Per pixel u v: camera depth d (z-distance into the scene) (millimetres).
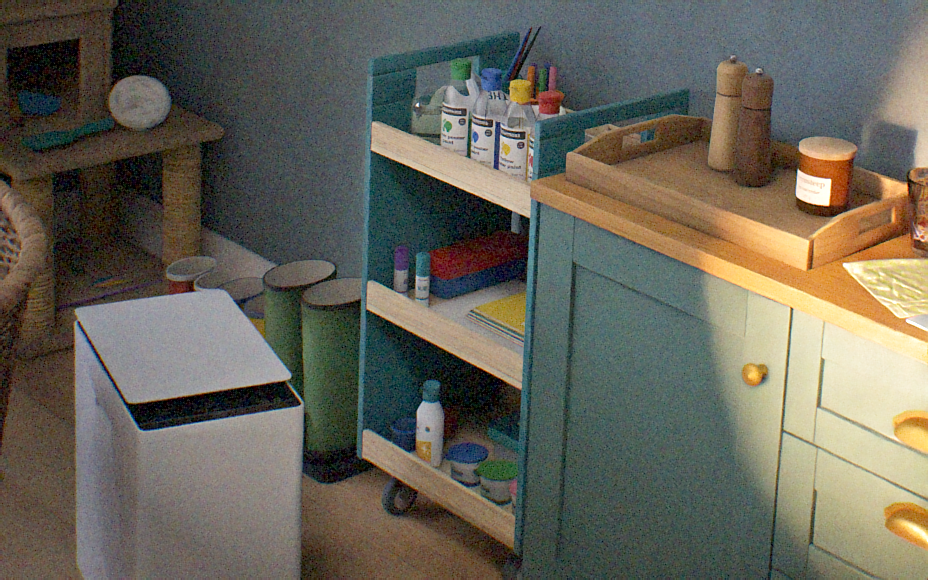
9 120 4165
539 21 3531
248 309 3864
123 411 2904
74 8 4159
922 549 2483
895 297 2535
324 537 3437
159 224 4581
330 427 3665
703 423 2744
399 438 3483
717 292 2677
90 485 3151
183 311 3205
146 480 2847
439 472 3343
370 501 3569
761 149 2902
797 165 2991
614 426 2883
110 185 4575
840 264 2650
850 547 2573
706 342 2718
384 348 3476
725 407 2708
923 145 2932
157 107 4205
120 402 2918
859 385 2524
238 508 2925
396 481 3501
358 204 4017
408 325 3340
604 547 2936
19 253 2800
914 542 2444
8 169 3979
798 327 2576
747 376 2613
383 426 3515
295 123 4145
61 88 4422
